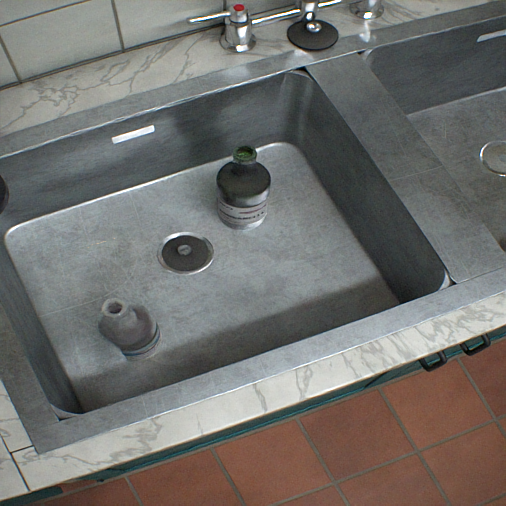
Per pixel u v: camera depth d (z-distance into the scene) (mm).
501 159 1397
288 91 1162
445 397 1823
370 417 1801
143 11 1036
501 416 1807
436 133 1414
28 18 956
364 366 945
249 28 1072
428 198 1031
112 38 1073
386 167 1046
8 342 941
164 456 1612
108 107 1072
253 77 1096
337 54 1116
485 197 1366
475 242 1008
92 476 1396
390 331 960
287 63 1107
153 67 1102
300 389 932
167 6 1045
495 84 1435
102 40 1069
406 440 1782
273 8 1144
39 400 915
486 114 1434
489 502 1726
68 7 966
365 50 1125
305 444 1774
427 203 1028
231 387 929
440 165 1050
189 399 922
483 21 1158
